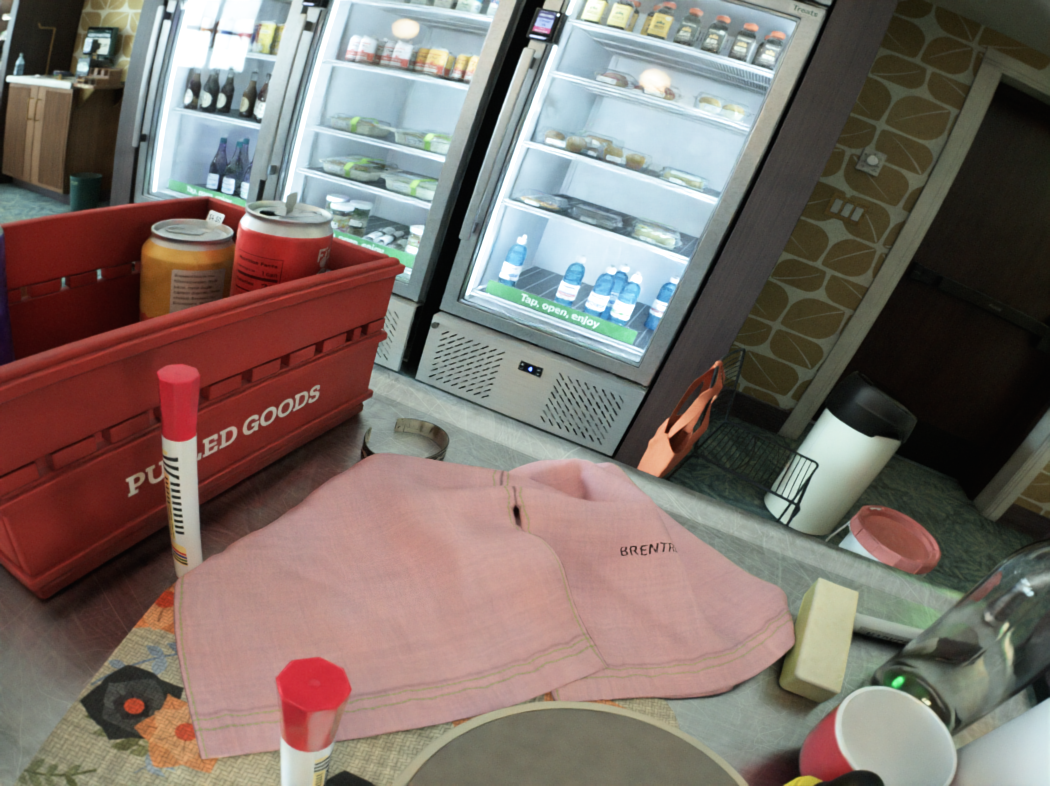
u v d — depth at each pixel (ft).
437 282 7.107
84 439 0.717
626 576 1.127
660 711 0.893
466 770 0.445
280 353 1.053
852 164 7.155
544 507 1.144
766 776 0.804
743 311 5.691
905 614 1.280
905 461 9.622
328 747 0.419
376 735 0.738
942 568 6.728
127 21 9.665
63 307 1.143
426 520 1.043
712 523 1.444
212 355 0.887
